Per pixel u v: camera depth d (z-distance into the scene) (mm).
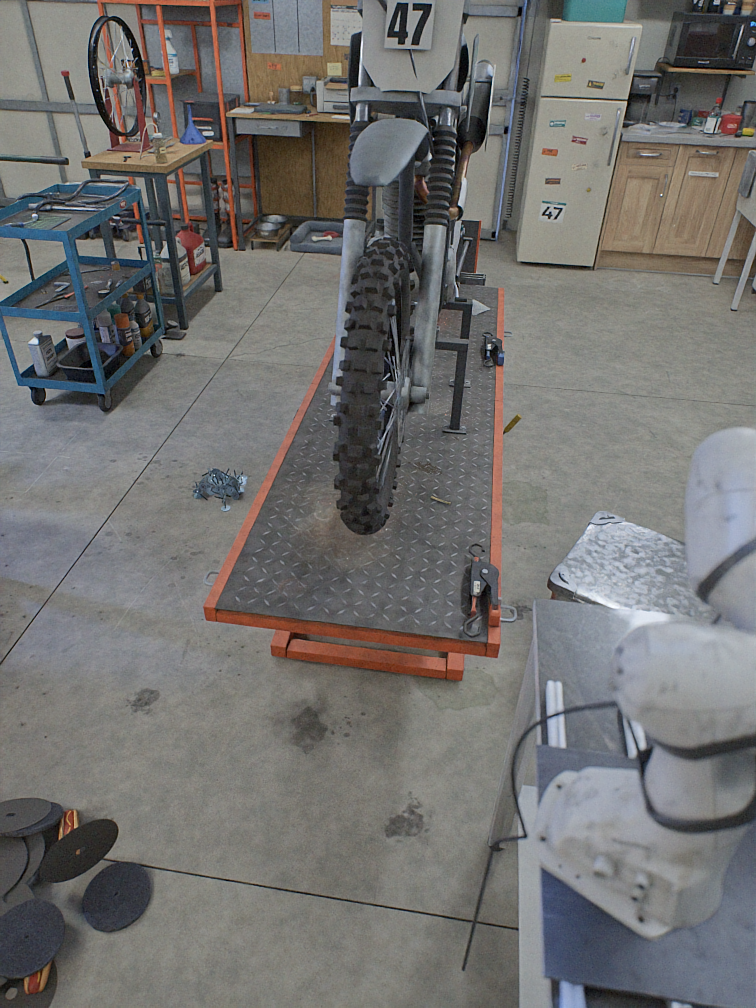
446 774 1870
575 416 3425
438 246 1662
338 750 1921
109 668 2127
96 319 3728
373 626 1617
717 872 772
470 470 2139
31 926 1495
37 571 2460
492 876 1661
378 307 1391
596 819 821
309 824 1752
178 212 5888
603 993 775
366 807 1791
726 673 621
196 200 5840
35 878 1594
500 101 5067
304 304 4501
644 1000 770
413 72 1586
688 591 1953
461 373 2193
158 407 3400
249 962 1505
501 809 1596
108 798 1794
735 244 4913
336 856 1690
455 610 1664
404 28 1559
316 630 1646
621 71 4384
